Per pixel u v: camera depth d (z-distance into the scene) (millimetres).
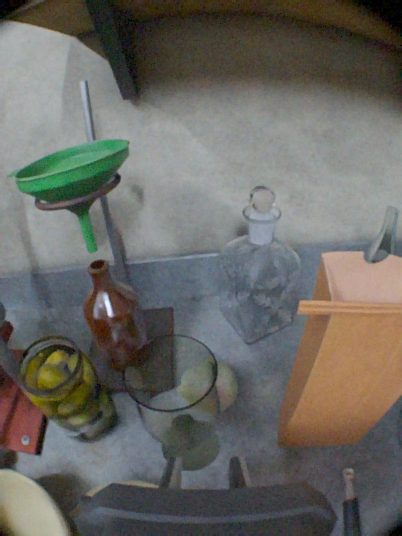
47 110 352
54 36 274
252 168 434
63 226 477
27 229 474
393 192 454
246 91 359
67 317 542
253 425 350
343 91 347
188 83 350
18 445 310
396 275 223
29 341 494
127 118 377
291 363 424
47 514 227
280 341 461
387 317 165
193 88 355
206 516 87
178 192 455
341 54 306
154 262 512
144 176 436
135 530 78
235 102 370
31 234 481
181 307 544
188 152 416
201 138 403
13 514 213
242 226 496
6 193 426
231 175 441
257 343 463
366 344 183
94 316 355
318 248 508
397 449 270
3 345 311
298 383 259
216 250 523
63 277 521
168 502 97
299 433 283
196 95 362
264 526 79
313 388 224
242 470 145
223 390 336
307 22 272
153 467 311
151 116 379
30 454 308
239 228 498
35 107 345
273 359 434
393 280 228
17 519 210
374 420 253
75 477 292
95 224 480
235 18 283
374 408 235
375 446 286
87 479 292
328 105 365
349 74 327
